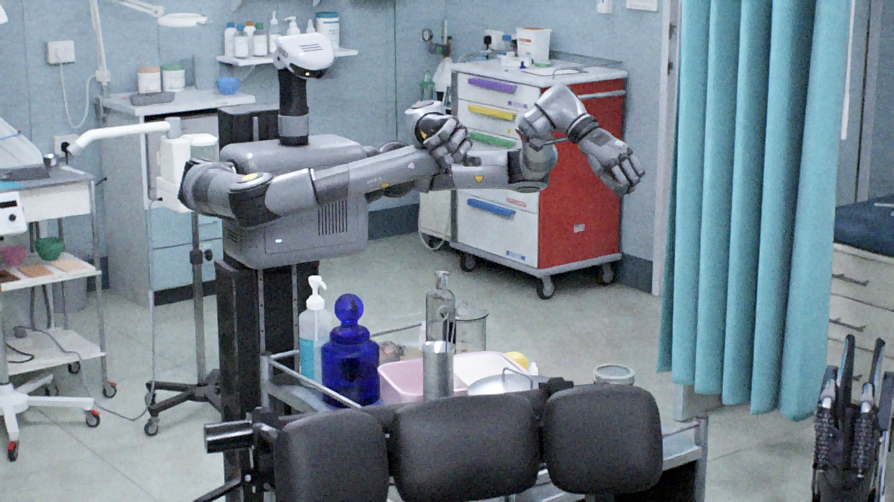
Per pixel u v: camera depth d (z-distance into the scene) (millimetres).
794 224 4076
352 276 6628
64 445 4714
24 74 6009
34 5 5973
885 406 3267
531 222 6170
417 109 2627
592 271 6652
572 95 2828
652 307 6178
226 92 6196
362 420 1774
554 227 6189
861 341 4724
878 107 5269
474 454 1827
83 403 4831
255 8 6600
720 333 4268
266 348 3274
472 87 6350
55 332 5282
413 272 6694
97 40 6077
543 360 5526
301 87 3021
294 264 3258
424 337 2985
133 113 5888
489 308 6162
